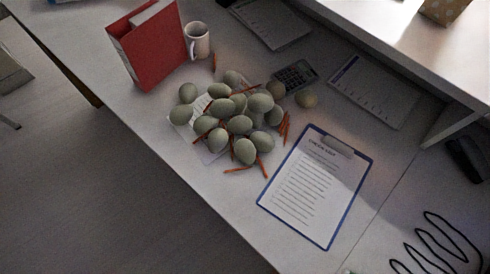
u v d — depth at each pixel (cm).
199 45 81.8
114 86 81.2
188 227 141.0
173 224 141.2
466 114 64.0
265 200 68.4
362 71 88.3
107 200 144.5
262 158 73.9
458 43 62.3
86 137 159.7
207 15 96.9
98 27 91.2
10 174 147.4
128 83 82.0
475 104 56.6
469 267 64.8
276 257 63.1
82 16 92.9
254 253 137.5
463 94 56.9
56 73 178.3
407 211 69.9
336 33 97.0
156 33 69.3
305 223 66.5
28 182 146.1
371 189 71.9
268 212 67.3
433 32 63.5
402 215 69.3
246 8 97.2
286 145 76.1
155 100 79.9
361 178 72.6
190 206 145.8
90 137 159.9
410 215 69.4
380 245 65.7
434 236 67.5
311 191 70.2
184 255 135.1
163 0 69.3
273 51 91.3
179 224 141.4
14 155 152.2
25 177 147.2
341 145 75.2
